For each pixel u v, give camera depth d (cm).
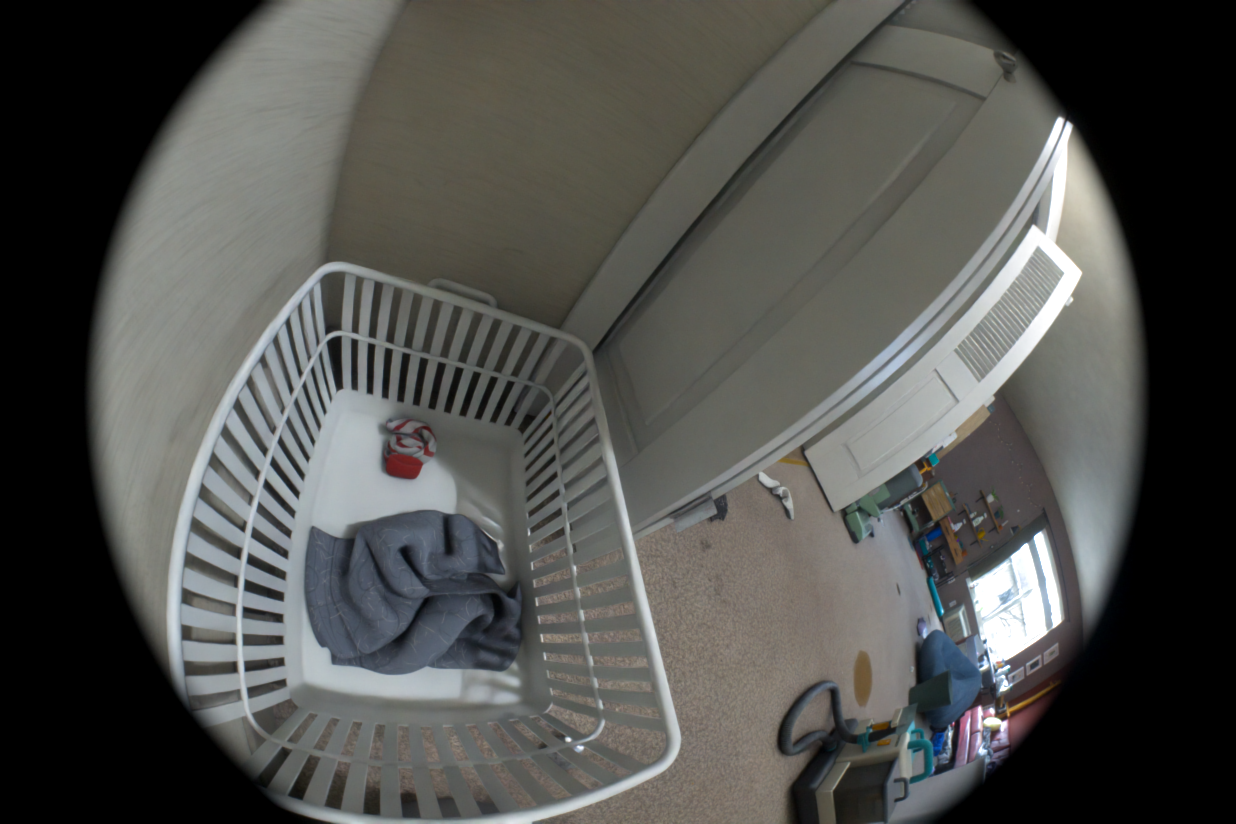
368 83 14.1
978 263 11.9
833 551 104.5
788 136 27.7
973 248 11.1
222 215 6.4
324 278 29.3
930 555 249.7
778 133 28.2
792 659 54.9
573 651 26.1
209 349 9.5
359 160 20.9
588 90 22.8
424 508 38.3
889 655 78.9
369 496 33.8
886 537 178.8
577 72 20.9
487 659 27.7
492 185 29.5
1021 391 155.3
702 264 37.4
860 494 117.1
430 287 29.9
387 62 13.1
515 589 35.7
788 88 21.7
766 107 24.2
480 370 40.2
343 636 18.6
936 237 13.9
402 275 34.8
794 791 22.1
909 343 18.7
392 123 19.3
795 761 30.6
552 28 16.0
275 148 8.4
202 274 6.6
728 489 34.1
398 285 27.8
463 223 32.2
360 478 34.3
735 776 26.3
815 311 23.7
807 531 100.8
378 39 9.5
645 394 41.9
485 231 33.9
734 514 81.1
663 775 24.6
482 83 19.5
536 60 18.8
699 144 28.4
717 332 33.5
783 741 33.8
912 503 313.5
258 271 13.9
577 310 45.1
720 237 35.4
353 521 30.2
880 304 18.6
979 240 10.5
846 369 20.7
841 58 16.3
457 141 24.0
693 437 33.1
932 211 13.8
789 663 53.5
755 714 39.4
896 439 107.8
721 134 27.4
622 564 25.1
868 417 121.9
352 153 19.8
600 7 14.5
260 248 13.0
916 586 174.2
